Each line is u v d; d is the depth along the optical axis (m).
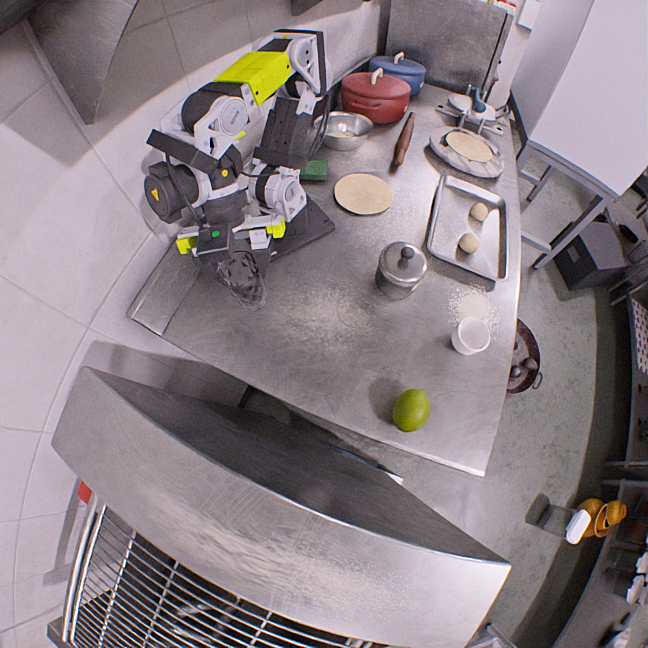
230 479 0.209
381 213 0.586
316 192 0.614
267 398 1.278
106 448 0.214
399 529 0.220
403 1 0.614
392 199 0.594
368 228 0.569
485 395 0.434
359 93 0.645
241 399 1.186
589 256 1.227
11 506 0.204
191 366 0.697
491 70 0.750
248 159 0.528
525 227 1.668
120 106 0.236
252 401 1.273
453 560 0.174
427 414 0.378
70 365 0.324
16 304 0.212
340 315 0.496
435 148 0.641
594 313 1.402
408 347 0.471
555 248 1.292
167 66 0.258
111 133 0.249
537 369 1.230
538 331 1.368
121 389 0.259
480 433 0.410
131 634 0.235
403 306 0.500
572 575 0.780
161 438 0.221
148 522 0.189
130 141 0.283
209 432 0.310
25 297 0.223
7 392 0.214
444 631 0.143
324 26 0.510
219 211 0.328
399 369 0.457
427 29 0.701
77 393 0.234
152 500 0.198
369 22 0.707
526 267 1.534
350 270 0.530
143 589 0.288
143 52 0.210
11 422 0.222
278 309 0.502
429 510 0.363
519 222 0.585
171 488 0.203
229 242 0.301
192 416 0.348
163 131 0.240
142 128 0.289
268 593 0.168
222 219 0.337
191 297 0.517
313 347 0.475
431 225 0.541
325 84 0.324
